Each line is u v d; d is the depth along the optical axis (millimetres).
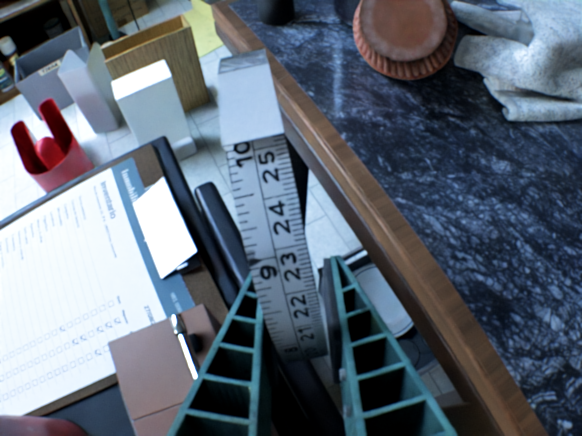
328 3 327
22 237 363
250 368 87
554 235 207
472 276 198
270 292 78
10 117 1364
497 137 244
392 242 213
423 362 864
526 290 191
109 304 326
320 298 964
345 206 256
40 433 209
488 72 254
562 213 214
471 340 182
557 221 211
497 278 196
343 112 257
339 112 257
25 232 366
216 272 347
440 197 222
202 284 335
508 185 225
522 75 238
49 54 1294
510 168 232
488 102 261
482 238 208
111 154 1218
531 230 209
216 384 78
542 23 228
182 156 1189
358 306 101
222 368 88
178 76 1157
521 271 197
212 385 78
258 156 76
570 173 229
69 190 390
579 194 220
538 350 174
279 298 79
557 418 155
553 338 177
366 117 254
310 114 258
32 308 324
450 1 334
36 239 361
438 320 197
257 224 75
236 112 78
